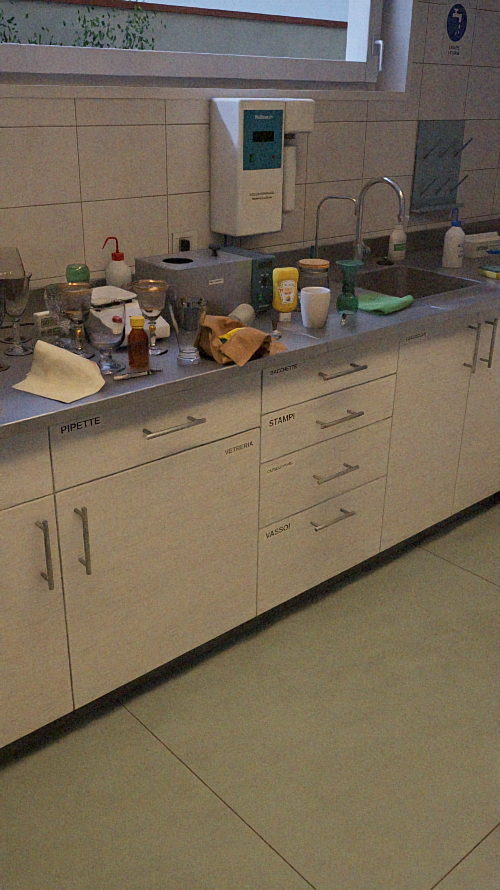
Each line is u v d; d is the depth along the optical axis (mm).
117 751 2005
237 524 2172
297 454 2246
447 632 2471
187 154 2482
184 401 1907
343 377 2273
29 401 1688
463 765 1985
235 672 2284
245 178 2471
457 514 3107
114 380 1806
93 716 2114
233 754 2003
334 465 2375
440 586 2699
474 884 1687
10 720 1864
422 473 2713
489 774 1960
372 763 1985
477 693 2223
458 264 3108
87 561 1810
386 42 3030
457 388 2690
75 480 1770
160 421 1878
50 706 1932
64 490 1763
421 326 2385
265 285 2325
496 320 2637
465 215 3533
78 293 1874
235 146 2429
